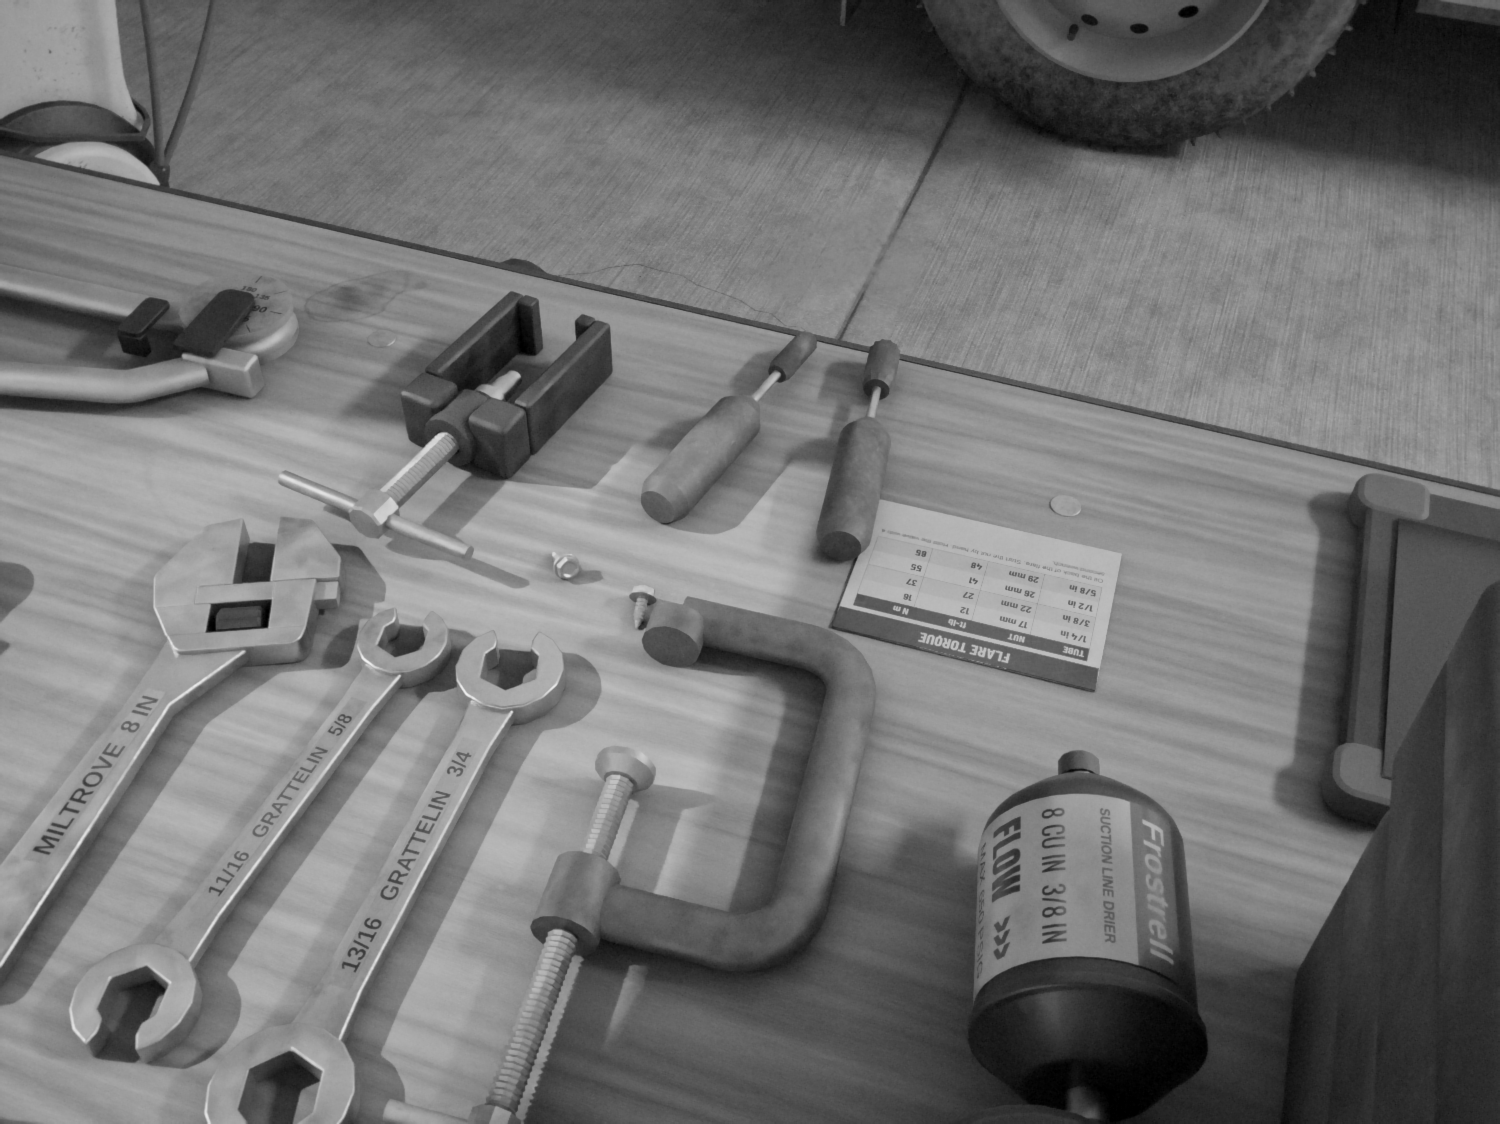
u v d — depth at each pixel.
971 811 0.508
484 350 0.652
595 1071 0.439
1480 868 0.301
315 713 0.531
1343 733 0.523
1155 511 0.616
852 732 0.515
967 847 0.497
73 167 0.785
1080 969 0.396
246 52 2.434
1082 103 2.212
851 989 0.460
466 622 0.564
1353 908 0.407
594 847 0.477
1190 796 0.514
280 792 0.497
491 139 2.255
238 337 0.657
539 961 0.450
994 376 0.676
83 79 0.955
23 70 0.926
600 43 2.483
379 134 2.259
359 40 2.472
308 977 0.458
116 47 0.960
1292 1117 0.414
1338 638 0.568
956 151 2.260
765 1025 0.451
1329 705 0.544
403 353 0.679
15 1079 0.433
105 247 0.734
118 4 2.545
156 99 0.959
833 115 2.330
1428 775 0.359
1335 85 2.435
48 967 0.459
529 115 2.309
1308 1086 0.405
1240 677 0.553
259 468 0.622
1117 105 2.197
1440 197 2.197
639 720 0.532
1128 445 0.645
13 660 0.546
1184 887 0.433
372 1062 0.440
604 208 2.127
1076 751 0.479
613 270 2.019
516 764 0.517
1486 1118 0.262
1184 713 0.540
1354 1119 0.350
